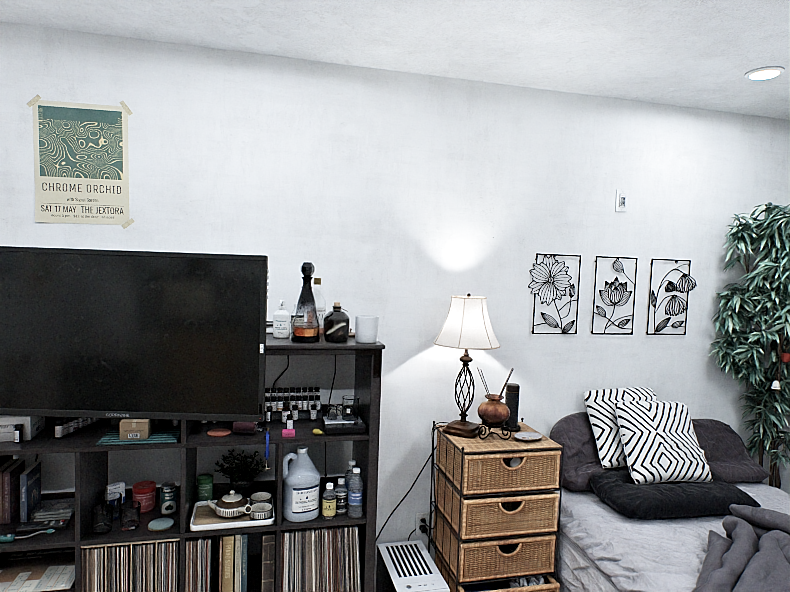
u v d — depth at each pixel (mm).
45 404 1797
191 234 2381
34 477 2184
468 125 2647
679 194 2960
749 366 2962
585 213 2832
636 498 2385
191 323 1793
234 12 2006
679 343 3028
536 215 2767
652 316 2974
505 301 2760
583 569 2299
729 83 2554
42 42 2196
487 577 2357
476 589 2514
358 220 2552
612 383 2944
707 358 3081
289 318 2286
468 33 2114
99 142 2268
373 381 2201
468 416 2756
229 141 2391
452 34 2128
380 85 2532
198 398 1810
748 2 1803
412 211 2611
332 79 2478
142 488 2228
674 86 2620
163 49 2303
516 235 2748
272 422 2355
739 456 2926
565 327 2841
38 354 1786
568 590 2430
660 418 2669
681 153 2944
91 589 2024
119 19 2098
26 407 1796
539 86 2687
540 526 2404
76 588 1995
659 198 2932
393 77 2543
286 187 2463
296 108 2449
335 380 2580
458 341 2409
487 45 2220
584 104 2787
